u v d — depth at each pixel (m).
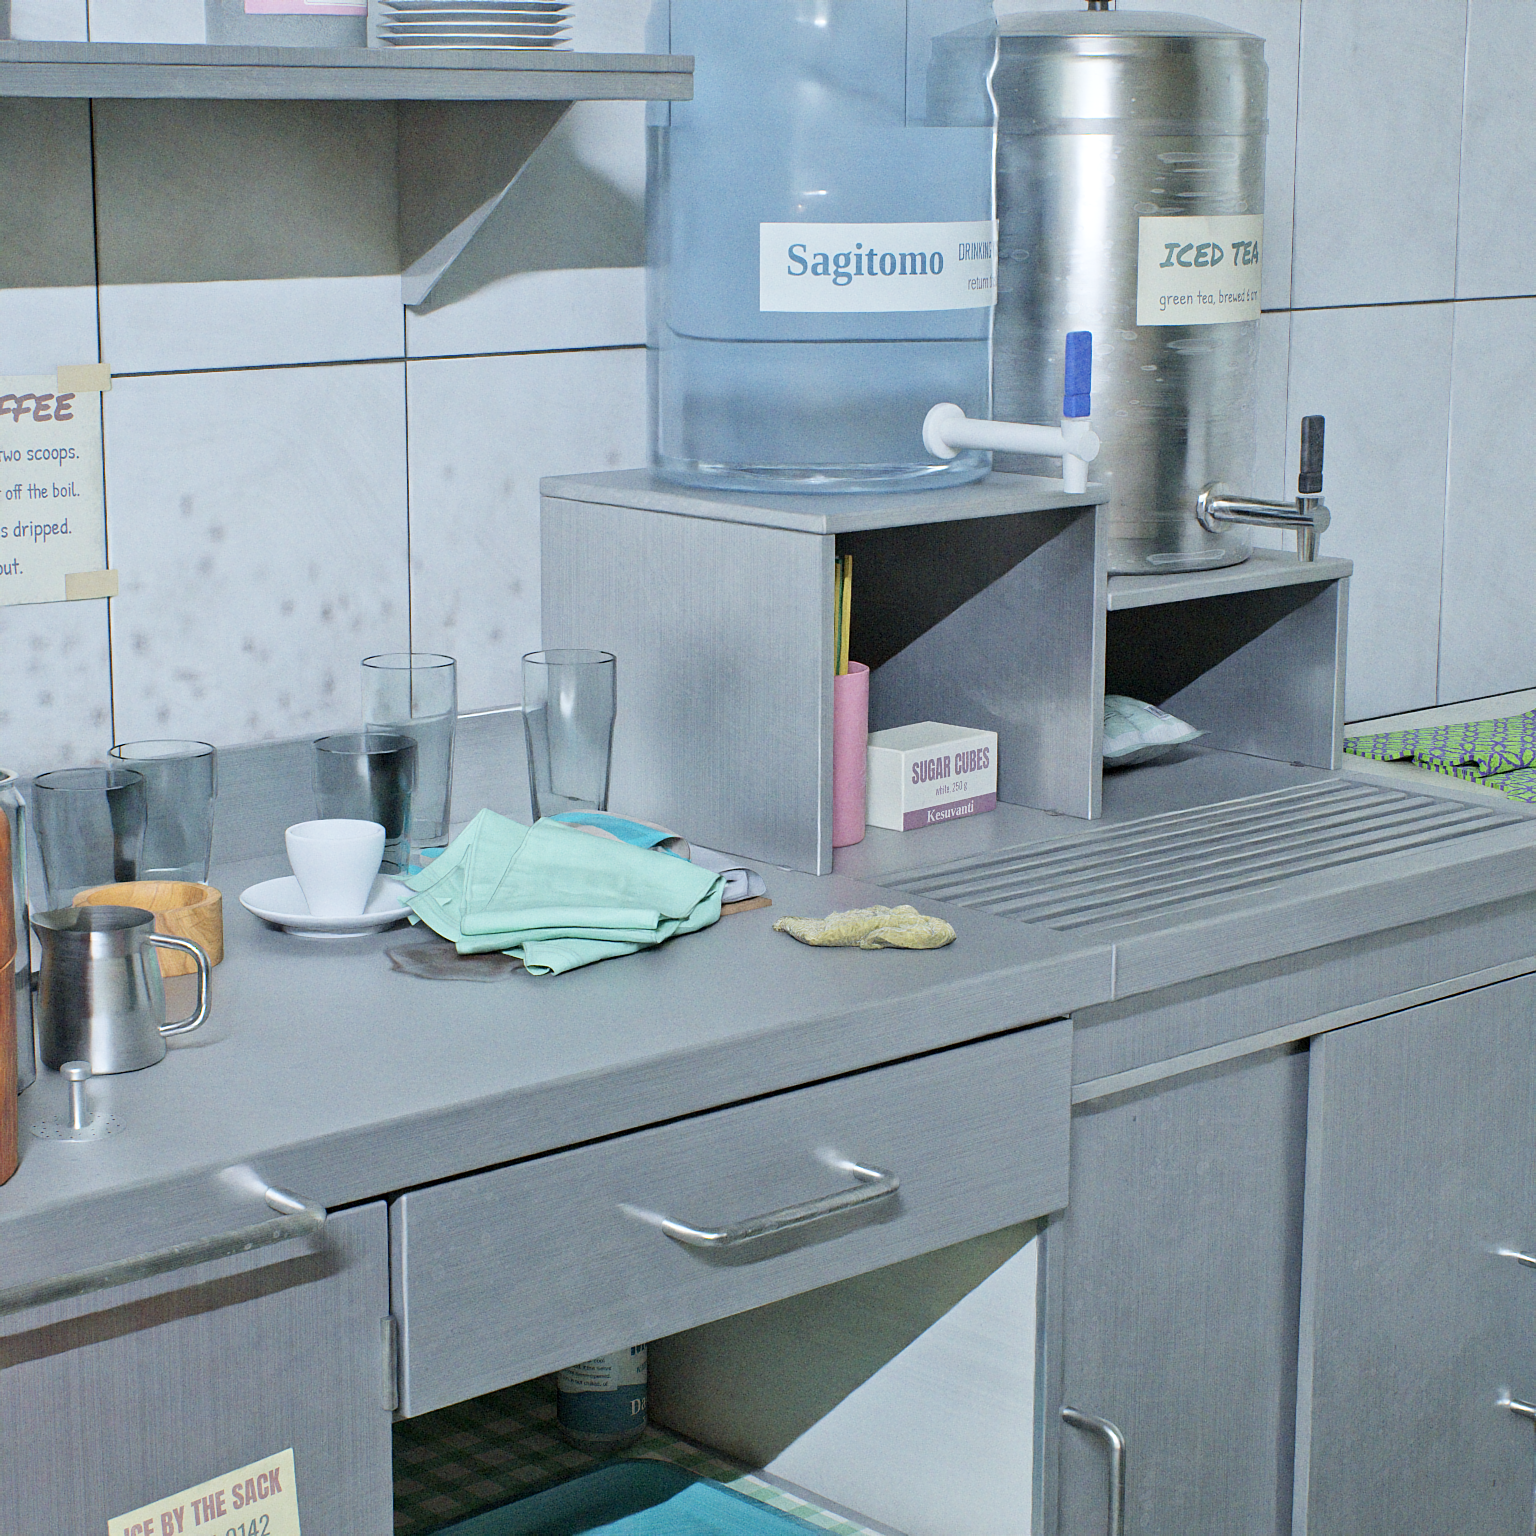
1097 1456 2.226
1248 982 2.222
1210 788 2.555
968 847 2.344
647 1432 2.426
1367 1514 2.415
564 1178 1.801
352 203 2.296
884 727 2.584
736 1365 2.372
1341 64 3.006
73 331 2.163
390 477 2.353
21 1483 1.592
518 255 2.402
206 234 2.220
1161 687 2.748
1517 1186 2.486
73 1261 1.584
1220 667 2.697
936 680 2.535
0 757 2.173
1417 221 3.117
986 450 2.281
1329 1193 2.324
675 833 2.189
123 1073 1.783
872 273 2.260
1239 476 2.533
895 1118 1.973
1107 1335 2.214
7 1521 1.590
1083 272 2.444
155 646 2.241
